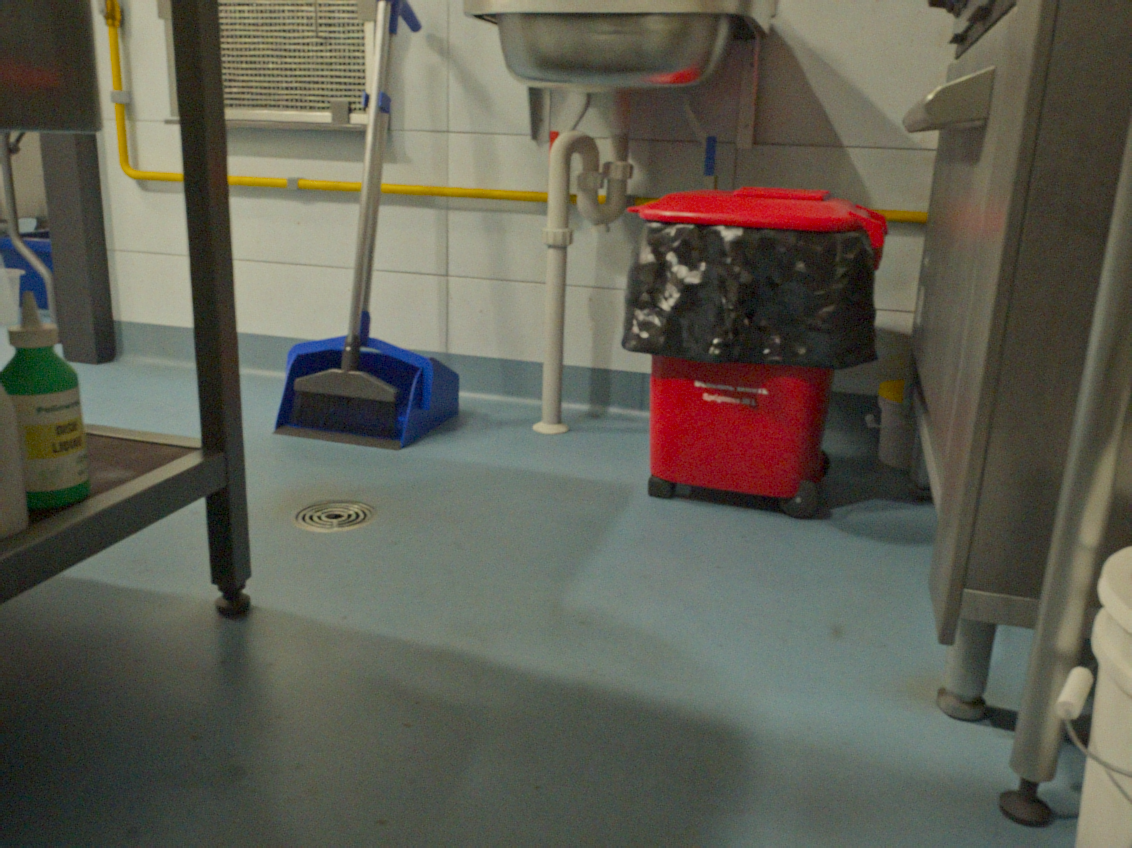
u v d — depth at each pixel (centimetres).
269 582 127.1
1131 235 72.4
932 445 134.6
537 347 211.7
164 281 233.8
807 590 130.7
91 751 91.7
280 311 227.1
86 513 92.7
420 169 208.7
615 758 93.6
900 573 137.0
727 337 142.9
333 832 82.3
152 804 84.8
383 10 183.6
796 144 186.6
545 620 119.8
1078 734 100.3
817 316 141.9
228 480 113.1
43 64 91.5
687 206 146.3
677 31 152.3
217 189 104.9
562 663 110.2
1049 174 79.7
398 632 115.6
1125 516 84.8
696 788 89.6
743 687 106.7
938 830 85.3
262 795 86.5
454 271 212.5
